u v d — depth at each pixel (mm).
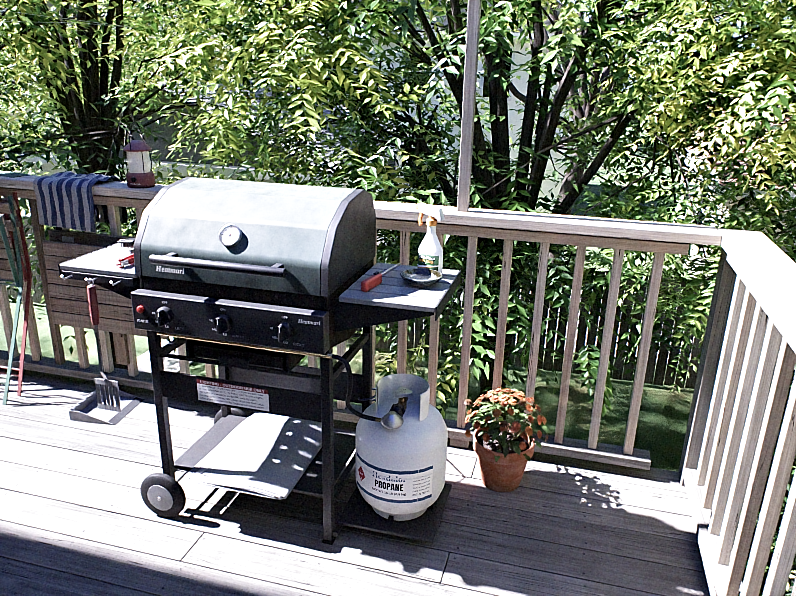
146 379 3093
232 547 2151
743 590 1729
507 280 2481
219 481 2176
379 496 2125
